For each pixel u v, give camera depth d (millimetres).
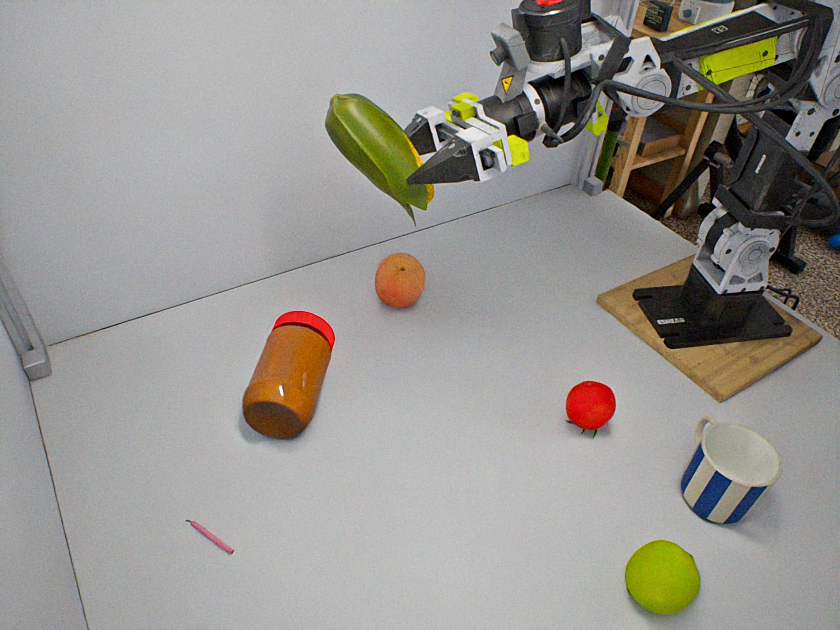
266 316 935
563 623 624
